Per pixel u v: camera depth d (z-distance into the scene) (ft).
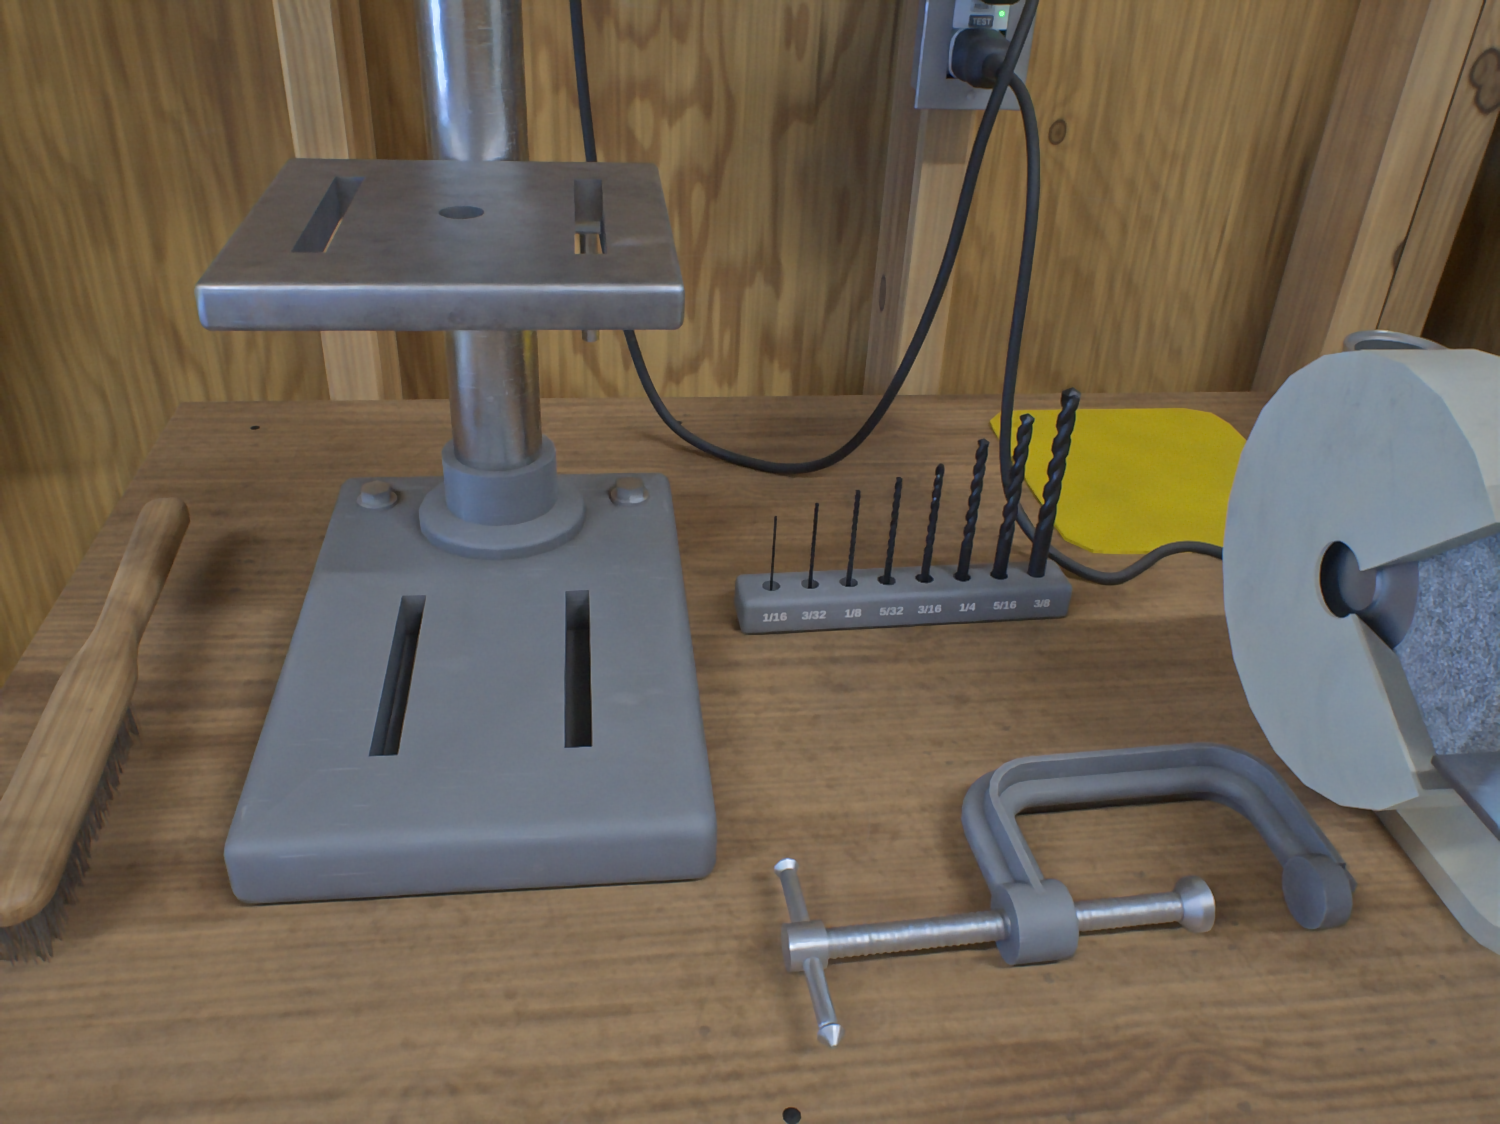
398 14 2.748
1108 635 2.197
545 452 2.167
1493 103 2.843
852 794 1.820
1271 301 3.370
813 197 3.073
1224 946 1.607
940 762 1.889
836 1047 1.453
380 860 1.562
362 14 2.740
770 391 3.338
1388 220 2.966
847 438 2.820
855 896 1.652
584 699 1.929
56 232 2.908
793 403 2.968
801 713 1.974
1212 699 2.052
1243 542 1.763
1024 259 2.206
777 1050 1.446
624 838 1.594
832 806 1.797
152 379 3.122
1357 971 1.581
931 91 2.543
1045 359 3.383
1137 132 3.081
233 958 1.523
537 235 1.541
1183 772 1.793
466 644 1.906
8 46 2.692
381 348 2.895
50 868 1.485
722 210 3.063
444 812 1.596
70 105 2.768
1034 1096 1.409
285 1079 1.387
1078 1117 1.389
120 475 3.249
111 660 1.813
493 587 2.042
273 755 1.674
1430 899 1.692
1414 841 1.747
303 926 1.570
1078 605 2.275
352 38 2.624
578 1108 1.372
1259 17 2.968
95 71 2.738
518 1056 1.424
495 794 1.628
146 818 1.718
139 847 1.672
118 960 1.514
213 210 2.923
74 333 3.038
